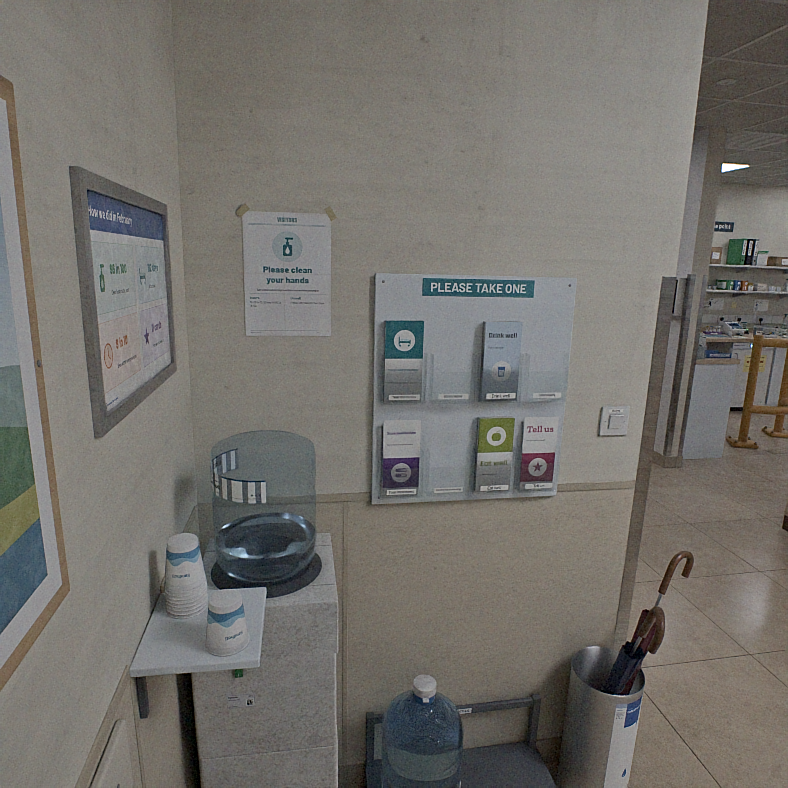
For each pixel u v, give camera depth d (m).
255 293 1.346
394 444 1.461
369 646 1.622
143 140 0.972
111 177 0.804
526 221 1.413
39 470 0.537
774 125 3.948
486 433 1.491
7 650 0.469
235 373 1.383
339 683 1.635
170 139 1.178
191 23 1.196
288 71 1.249
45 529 0.547
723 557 3.191
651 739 1.928
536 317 1.462
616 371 1.549
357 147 1.309
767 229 6.701
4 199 0.475
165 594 0.976
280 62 1.242
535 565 1.650
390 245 1.373
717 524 3.612
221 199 1.287
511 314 1.449
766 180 6.279
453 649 1.671
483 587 1.639
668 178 1.448
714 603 2.741
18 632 0.489
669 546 3.311
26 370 0.514
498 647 1.696
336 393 1.435
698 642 2.447
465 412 1.490
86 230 0.680
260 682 1.171
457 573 1.614
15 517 0.488
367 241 1.362
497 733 1.773
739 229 6.641
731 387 4.781
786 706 2.079
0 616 0.459
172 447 1.174
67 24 0.646
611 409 1.563
